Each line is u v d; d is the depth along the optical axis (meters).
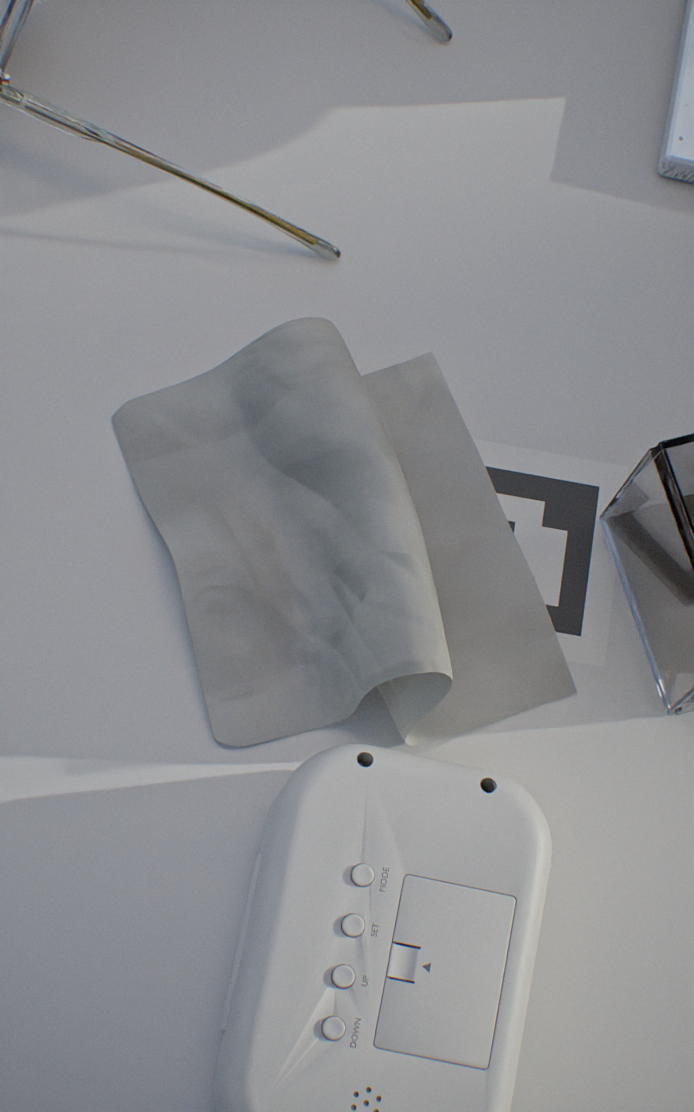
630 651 0.770
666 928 0.743
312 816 0.694
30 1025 0.711
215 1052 0.715
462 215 0.810
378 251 0.802
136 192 0.798
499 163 0.818
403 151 0.815
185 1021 0.717
